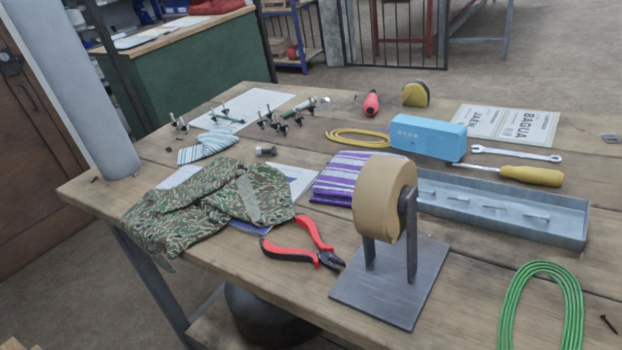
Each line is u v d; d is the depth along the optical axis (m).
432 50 3.973
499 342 0.460
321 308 0.545
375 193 0.447
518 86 2.952
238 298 1.238
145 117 2.172
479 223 0.622
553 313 0.483
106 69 2.260
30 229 2.064
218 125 1.139
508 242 0.590
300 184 0.799
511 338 0.462
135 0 4.756
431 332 0.488
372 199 0.449
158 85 2.200
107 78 2.315
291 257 0.625
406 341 0.484
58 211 2.165
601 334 0.451
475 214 0.617
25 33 0.756
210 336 1.303
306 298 0.564
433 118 0.960
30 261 2.096
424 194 0.716
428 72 3.488
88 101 0.851
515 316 0.488
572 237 0.576
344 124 1.012
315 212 0.727
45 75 0.811
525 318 0.483
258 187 0.797
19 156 1.964
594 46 3.363
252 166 0.828
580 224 0.594
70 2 4.330
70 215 2.224
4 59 1.776
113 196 0.898
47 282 1.961
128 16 4.905
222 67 2.568
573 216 0.610
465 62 3.545
